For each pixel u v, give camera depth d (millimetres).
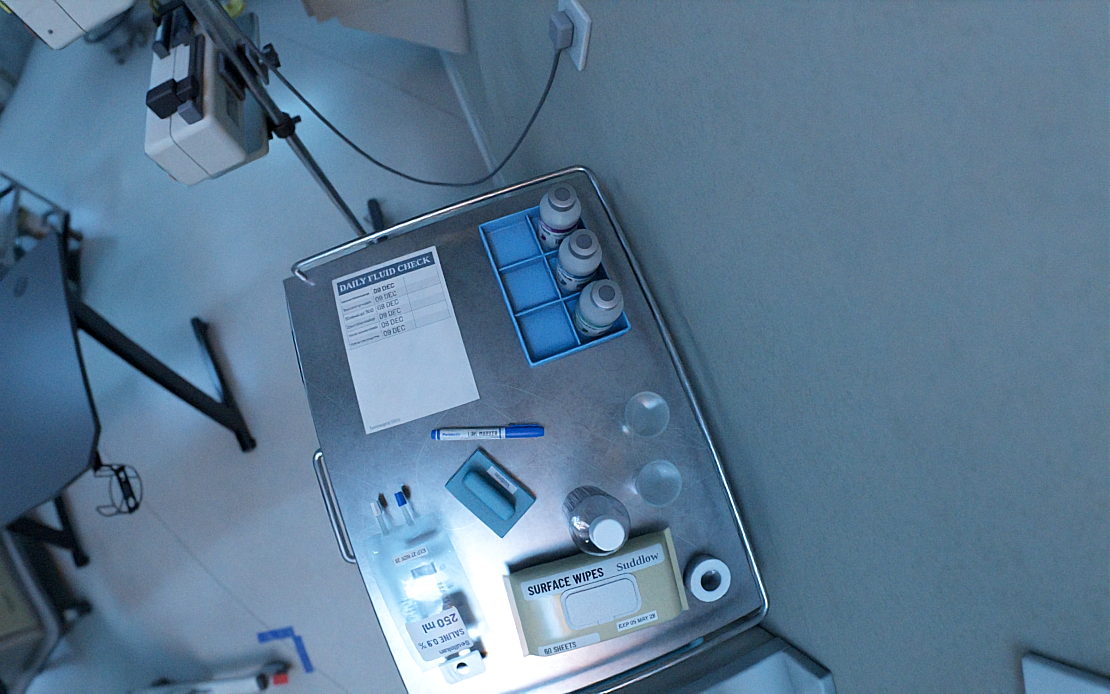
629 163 527
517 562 479
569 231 519
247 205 1625
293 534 1325
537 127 862
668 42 346
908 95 166
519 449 510
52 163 1742
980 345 170
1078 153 98
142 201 1649
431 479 502
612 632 415
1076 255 110
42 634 989
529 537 486
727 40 277
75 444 675
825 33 197
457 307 552
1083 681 104
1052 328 128
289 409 1428
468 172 1641
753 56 260
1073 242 110
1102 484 109
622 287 558
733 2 253
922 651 237
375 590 469
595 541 361
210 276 1551
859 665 323
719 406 513
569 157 742
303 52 1833
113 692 1134
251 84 576
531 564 478
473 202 547
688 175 409
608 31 436
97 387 1442
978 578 185
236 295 1530
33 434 677
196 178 548
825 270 275
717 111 326
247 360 1470
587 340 537
